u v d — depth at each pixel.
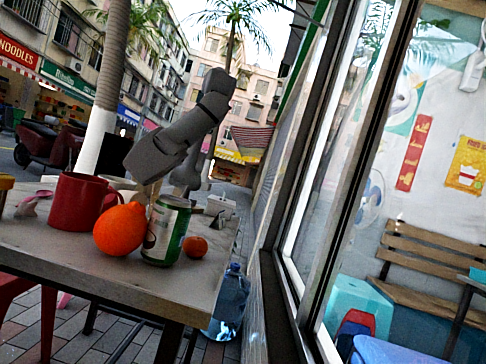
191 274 0.396
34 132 3.839
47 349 0.882
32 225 0.400
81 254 0.355
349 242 1.621
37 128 3.826
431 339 1.534
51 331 0.884
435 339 1.532
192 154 0.852
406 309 1.535
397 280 1.915
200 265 0.443
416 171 1.885
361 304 1.033
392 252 1.857
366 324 1.034
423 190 1.887
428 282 1.904
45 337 0.857
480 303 1.890
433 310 1.527
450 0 1.718
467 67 1.817
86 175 0.480
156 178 0.515
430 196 1.886
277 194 1.744
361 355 0.714
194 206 0.937
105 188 0.452
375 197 1.562
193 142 0.535
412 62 1.860
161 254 0.378
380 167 1.897
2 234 0.344
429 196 1.886
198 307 0.311
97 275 0.315
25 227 0.385
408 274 1.909
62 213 0.411
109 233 0.348
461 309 1.390
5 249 0.317
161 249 0.377
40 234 0.377
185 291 0.339
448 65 1.850
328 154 1.718
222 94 0.555
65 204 0.410
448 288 1.898
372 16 1.672
